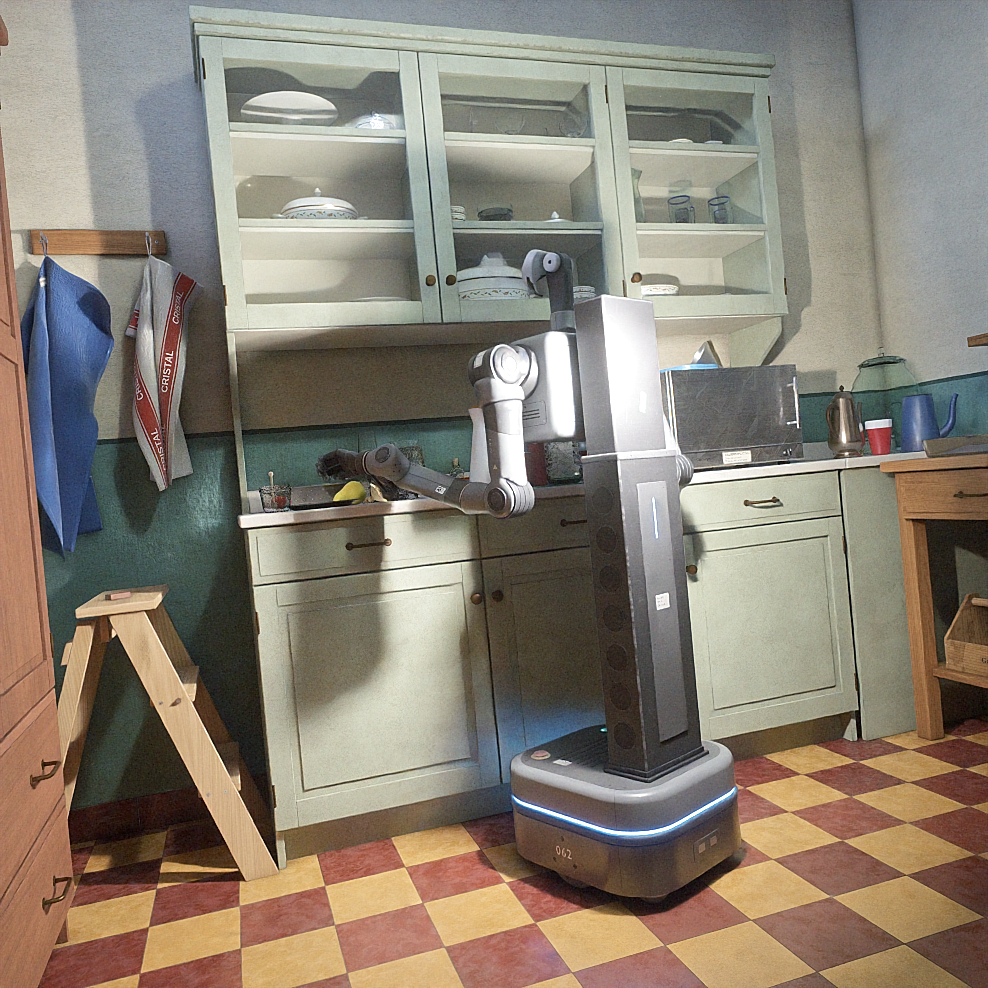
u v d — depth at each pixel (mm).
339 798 2124
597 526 1842
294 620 2101
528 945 1650
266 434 2579
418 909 1832
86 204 2434
